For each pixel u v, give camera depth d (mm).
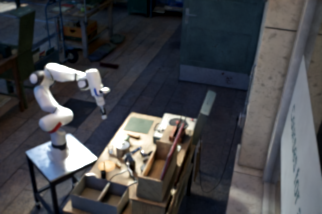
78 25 6449
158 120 3079
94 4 5721
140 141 2807
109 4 6527
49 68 2589
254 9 4647
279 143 2451
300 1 2125
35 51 4908
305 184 1394
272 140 2488
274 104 2490
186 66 5280
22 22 3980
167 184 2019
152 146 2759
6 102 4318
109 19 6727
